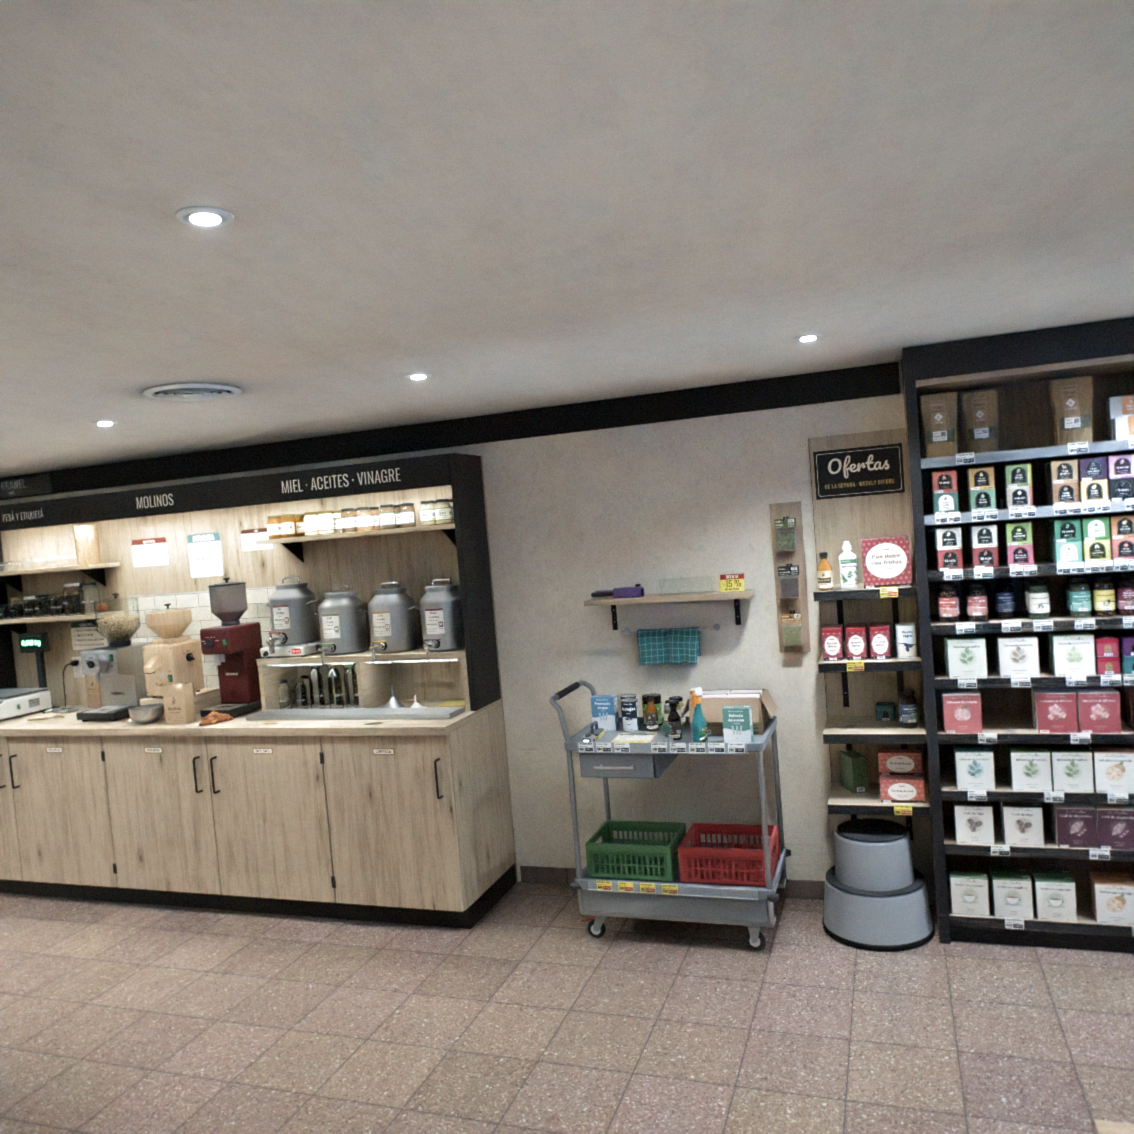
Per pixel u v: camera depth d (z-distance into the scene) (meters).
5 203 1.416
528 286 2.135
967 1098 2.573
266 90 1.135
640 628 4.154
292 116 1.209
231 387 3.068
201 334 2.340
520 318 2.446
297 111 1.196
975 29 1.126
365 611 4.371
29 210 1.451
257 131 1.243
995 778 3.541
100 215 1.495
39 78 1.066
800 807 3.972
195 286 1.925
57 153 1.261
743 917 3.519
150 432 4.015
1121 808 3.269
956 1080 2.656
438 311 2.301
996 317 2.960
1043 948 3.383
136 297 1.970
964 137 1.461
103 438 4.084
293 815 4.135
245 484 4.449
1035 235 2.051
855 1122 2.510
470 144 1.339
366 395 3.494
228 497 4.487
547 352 2.940
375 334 2.496
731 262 2.071
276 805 4.162
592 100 1.232
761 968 3.403
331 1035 3.177
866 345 3.284
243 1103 2.824
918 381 3.378
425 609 4.199
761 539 3.947
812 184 1.617
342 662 4.351
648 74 1.173
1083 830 3.307
